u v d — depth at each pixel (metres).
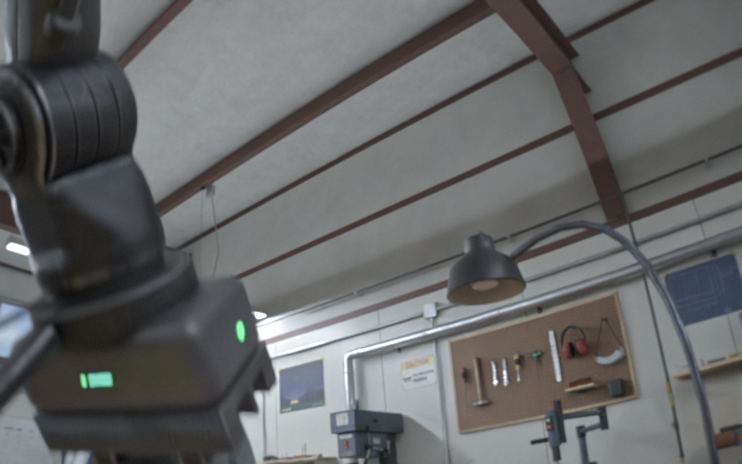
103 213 0.192
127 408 0.205
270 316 5.395
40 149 0.178
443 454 3.759
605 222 3.514
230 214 6.248
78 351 0.200
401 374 4.199
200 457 0.212
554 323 3.512
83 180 0.194
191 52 3.976
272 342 5.257
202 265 6.457
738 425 2.492
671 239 3.184
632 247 0.705
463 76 4.430
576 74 3.678
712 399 2.754
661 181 3.332
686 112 3.332
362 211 5.002
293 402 4.844
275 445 4.832
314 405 4.674
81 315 0.187
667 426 2.872
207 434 0.200
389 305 4.481
